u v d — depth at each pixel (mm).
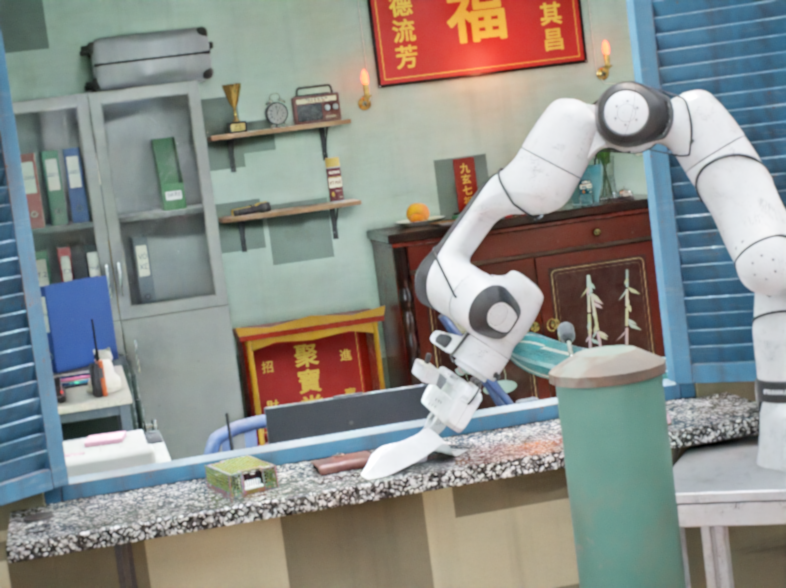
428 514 2969
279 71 7351
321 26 7374
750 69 2888
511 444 2839
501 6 7523
